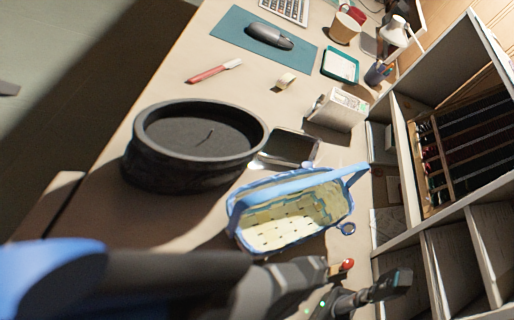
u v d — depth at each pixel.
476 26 0.569
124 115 0.778
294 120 0.597
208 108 0.381
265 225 0.437
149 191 0.347
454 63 0.750
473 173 0.586
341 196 0.507
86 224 0.297
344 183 0.504
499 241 0.451
